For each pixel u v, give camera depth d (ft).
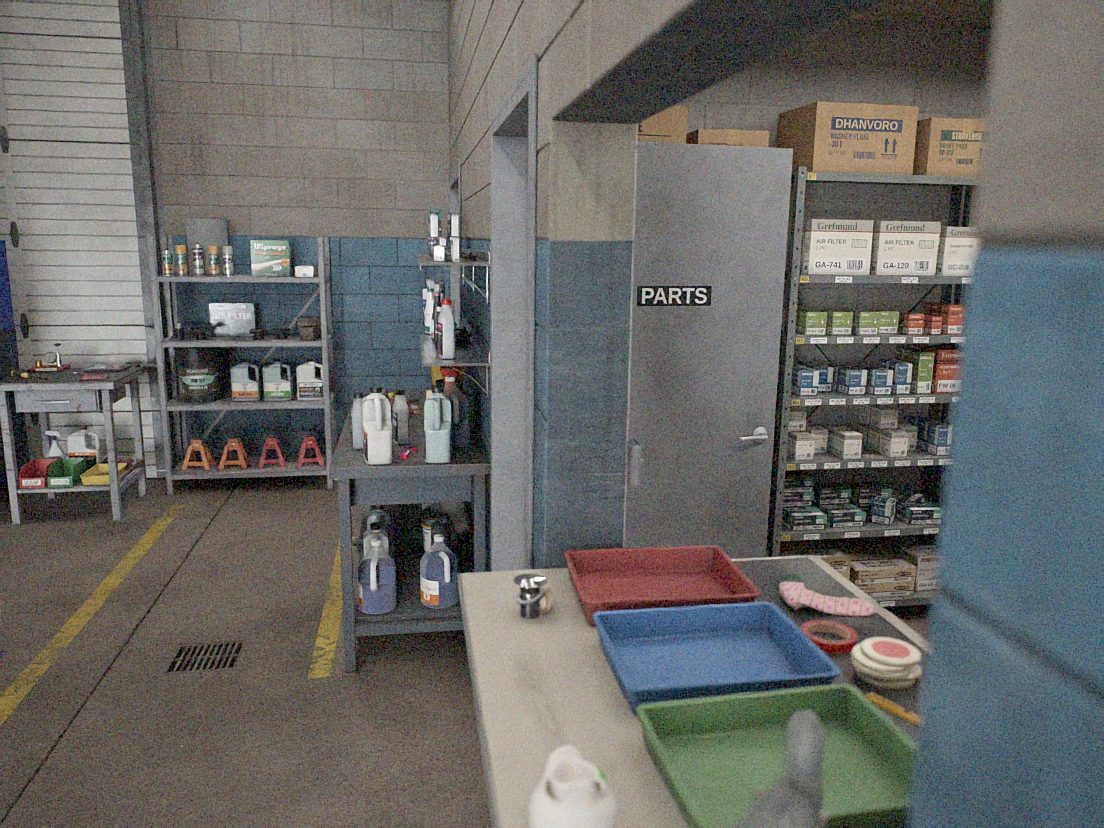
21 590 13.718
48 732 9.826
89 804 8.596
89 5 17.906
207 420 20.156
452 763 9.356
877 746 4.230
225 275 18.460
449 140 19.851
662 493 10.765
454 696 10.729
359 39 19.079
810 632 5.548
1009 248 1.439
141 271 19.084
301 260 19.803
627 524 10.714
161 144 18.821
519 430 10.293
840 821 3.551
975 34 12.795
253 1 18.566
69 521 17.041
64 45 17.956
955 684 1.585
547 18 5.951
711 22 3.236
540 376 6.586
